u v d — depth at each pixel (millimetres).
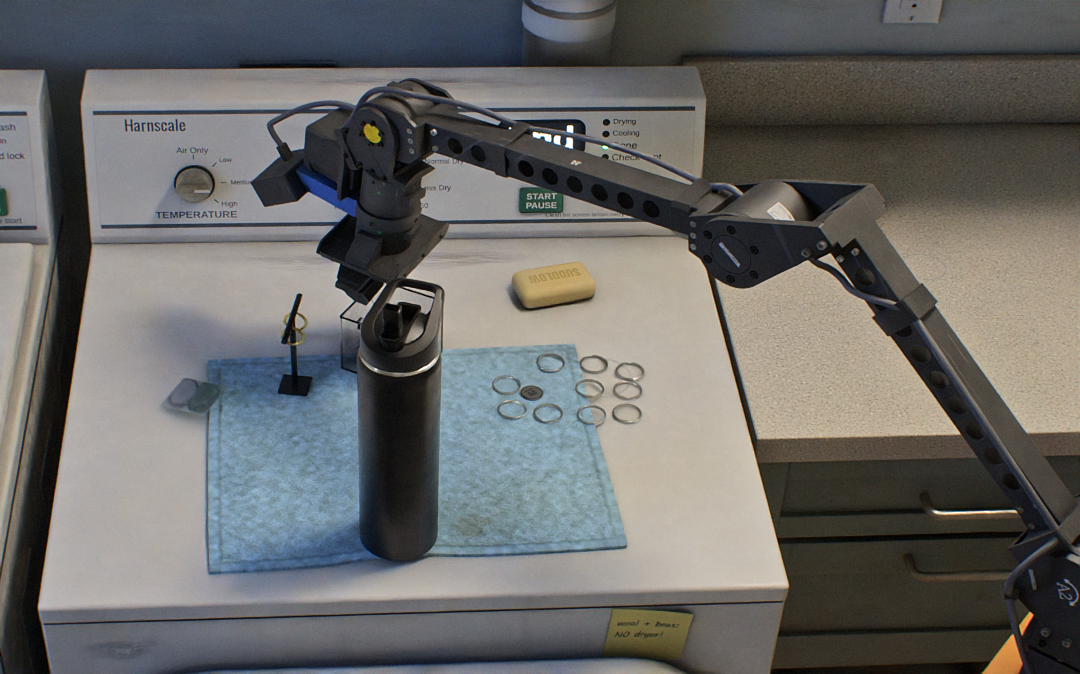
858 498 2114
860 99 2453
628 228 2260
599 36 2249
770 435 2006
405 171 1871
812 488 2097
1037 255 2275
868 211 1580
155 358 2061
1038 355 2128
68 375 2313
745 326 2146
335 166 1898
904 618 2258
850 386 2073
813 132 2464
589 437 1986
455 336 2111
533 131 1774
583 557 1857
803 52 2423
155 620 1805
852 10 2388
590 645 1880
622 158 2225
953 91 2456
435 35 2364
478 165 1792
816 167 2401
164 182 2188
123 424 1977
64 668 1842
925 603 2243
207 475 1924
